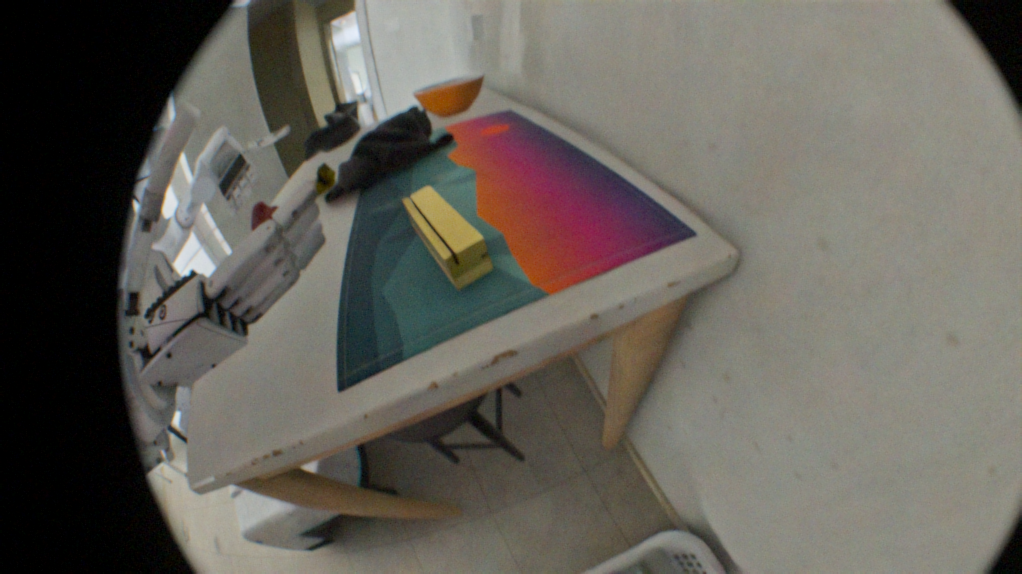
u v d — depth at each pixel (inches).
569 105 13.77
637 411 24.09
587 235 7.52
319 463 14.82
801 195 5.66
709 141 7.50
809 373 7.29
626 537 25.10
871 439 5.30
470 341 5.63
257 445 3.38
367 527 22.35
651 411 21.06
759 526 11.94
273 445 3.55
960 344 2.53
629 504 27.42
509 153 11.13
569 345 6.34
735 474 13.00
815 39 2.96
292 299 6.29
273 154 31.60
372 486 23.11
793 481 8.90
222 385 3.96
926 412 3.50
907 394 4.10
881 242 4.11
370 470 27.12
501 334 5.74
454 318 5.86
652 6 5.85
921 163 2.46
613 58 8.95
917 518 3.14
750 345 9.50
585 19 8.71
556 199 8.63
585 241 7.37
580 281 6.57
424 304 6.09
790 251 6.68
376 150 9.53
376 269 6.84
